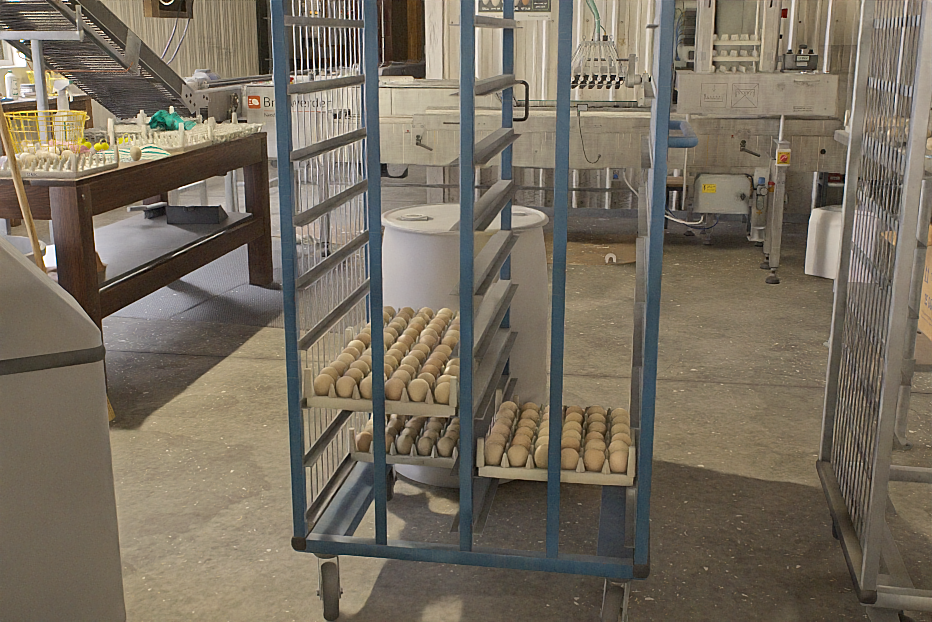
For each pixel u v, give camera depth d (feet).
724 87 16.914
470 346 6.611
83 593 6.980
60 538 6.821
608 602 6.868
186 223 15.857
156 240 14.585
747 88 16.860
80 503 6.834
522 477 6.799
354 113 19.975
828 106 16.725
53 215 11.264
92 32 14.693
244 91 20.365
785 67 17.454
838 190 22.811
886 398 6.166
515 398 8.826
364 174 8.553
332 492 7.575
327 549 7.143
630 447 6.648
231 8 37.170
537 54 23.151
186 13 19.520
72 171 11.222
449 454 8.038
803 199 22.974
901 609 6.701
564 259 6.375
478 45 23.253
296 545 7.149
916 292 10.053
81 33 14.334
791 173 22.891
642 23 22.623
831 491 7.871
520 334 9.168
